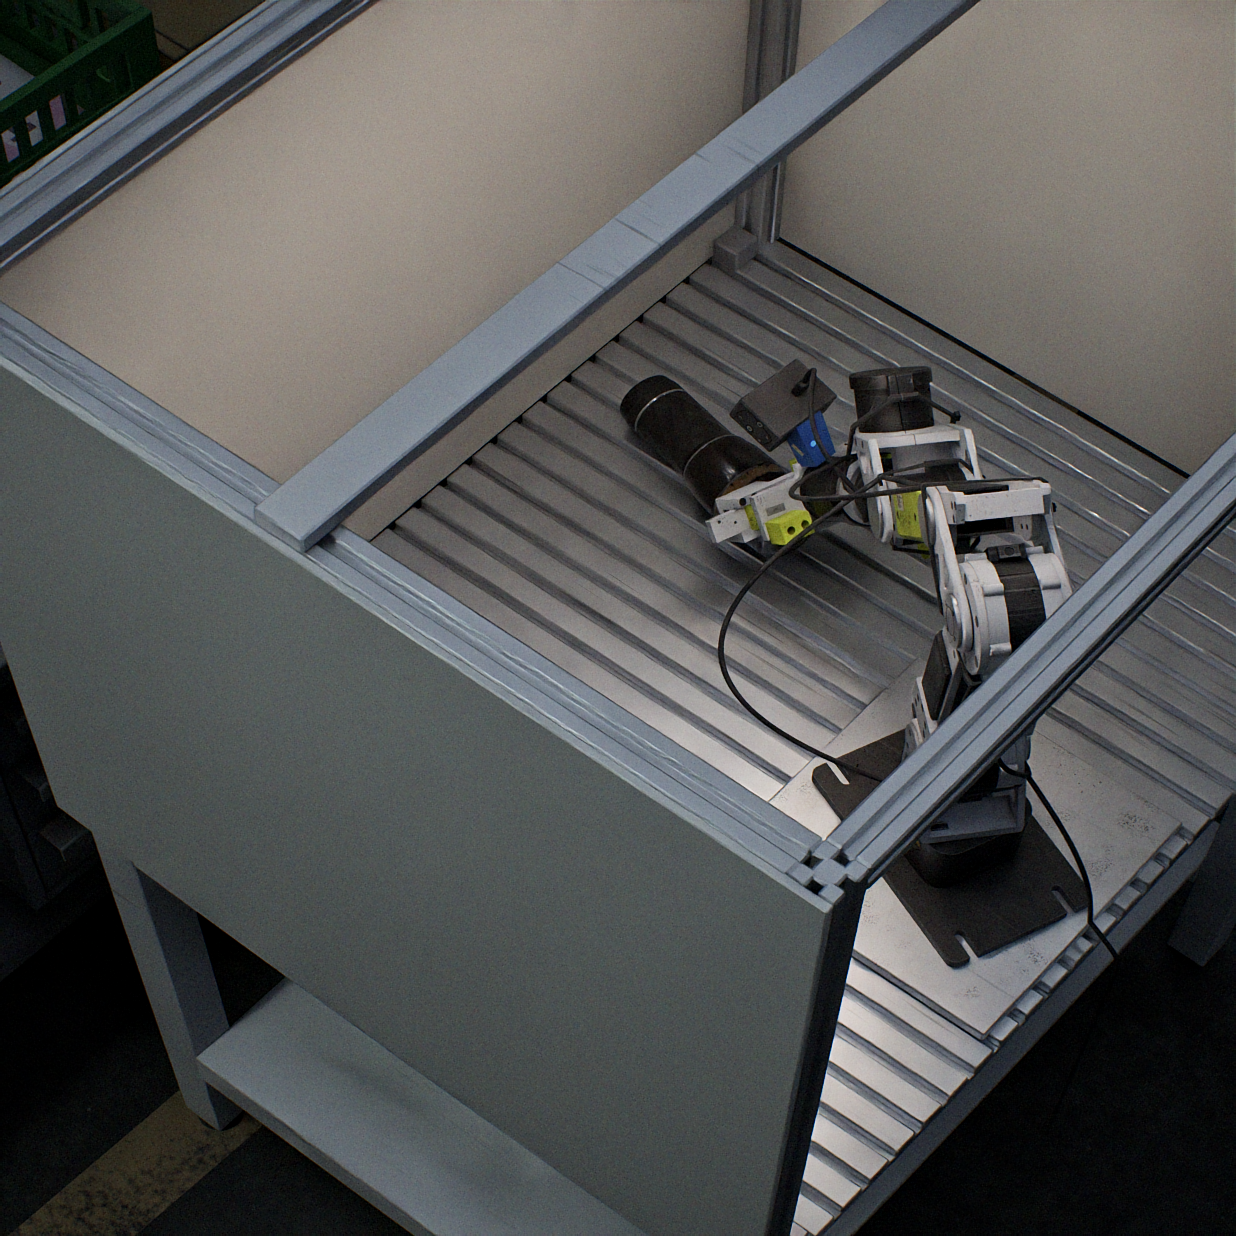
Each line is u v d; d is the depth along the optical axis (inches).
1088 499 98.98
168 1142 116.57
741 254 103.63
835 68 70.94
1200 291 91.79
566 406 100.97
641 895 64.84
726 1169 75.38
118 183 70.70
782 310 103.36
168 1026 107.84
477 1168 106.48
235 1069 108.56
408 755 67.86
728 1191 76.67
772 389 91.40
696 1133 74.76
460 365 65.73
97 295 75.45
